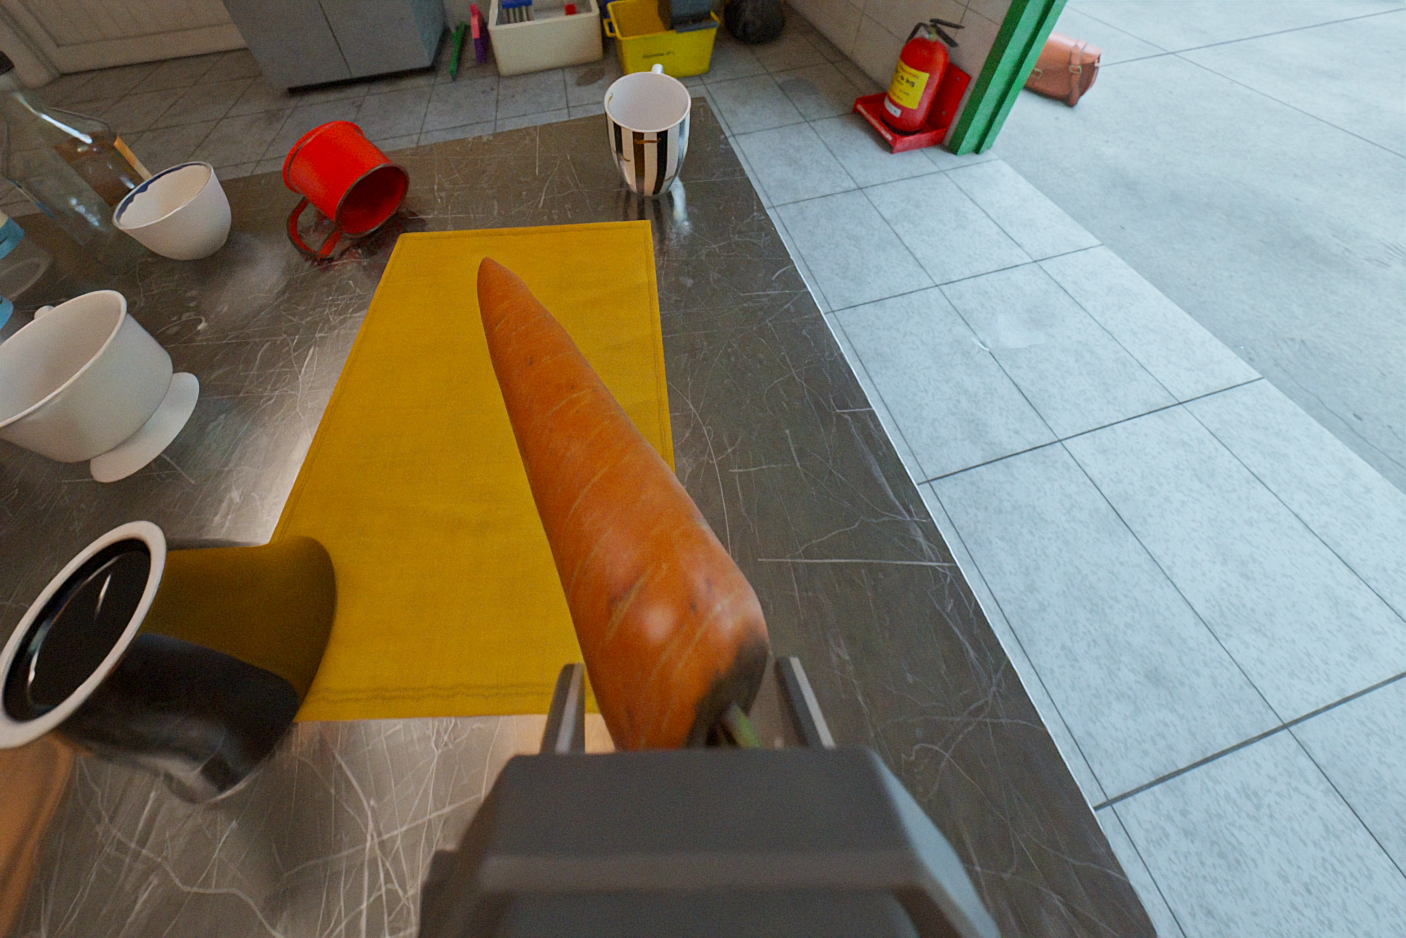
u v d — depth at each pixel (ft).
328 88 6.622
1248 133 4.856
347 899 0.667
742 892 0.281
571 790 0.332
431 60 6.588
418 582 0.922
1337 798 1.878
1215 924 1.697
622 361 1.236
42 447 0.961
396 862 0.687
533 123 5.702
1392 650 2.162
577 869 0.292
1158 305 3.493
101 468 1.091
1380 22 6.383
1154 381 3.095
